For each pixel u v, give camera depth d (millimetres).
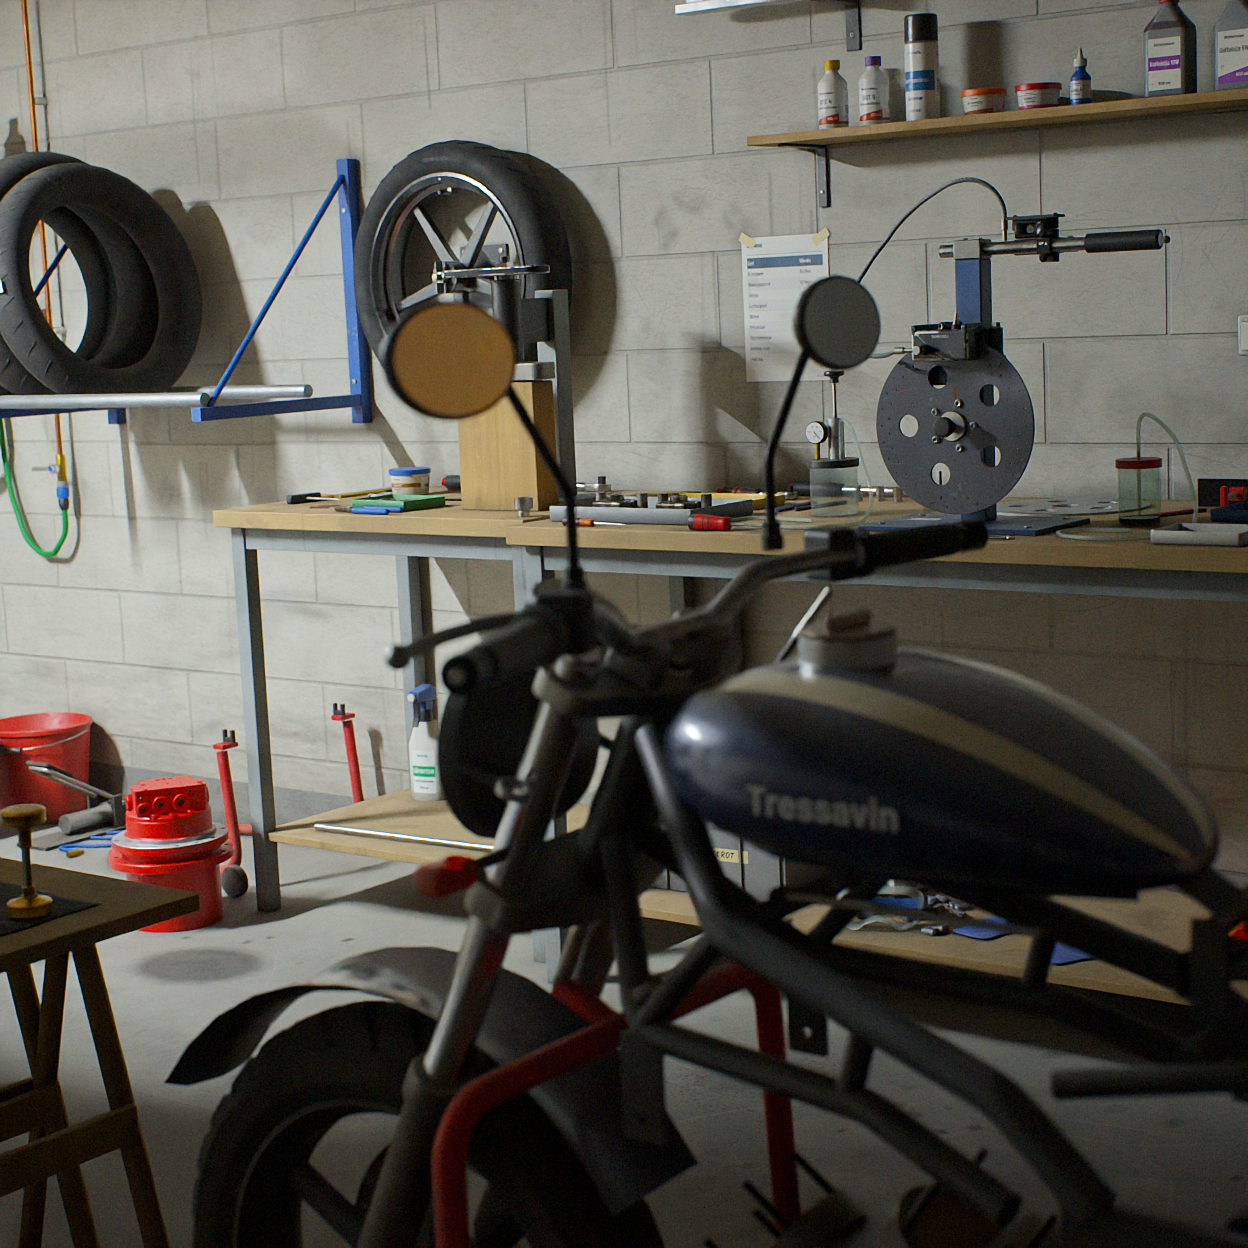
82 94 5871
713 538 3982
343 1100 2209
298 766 5725
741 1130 3586
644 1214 2092
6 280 5166
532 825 1927
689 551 4019
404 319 1633
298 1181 2318
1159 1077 1555
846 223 4532
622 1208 2030
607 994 4320
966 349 3721
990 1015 4093
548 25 4918
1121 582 3556
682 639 1951
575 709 1866
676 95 4739
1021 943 3908
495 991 2185
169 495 5880
